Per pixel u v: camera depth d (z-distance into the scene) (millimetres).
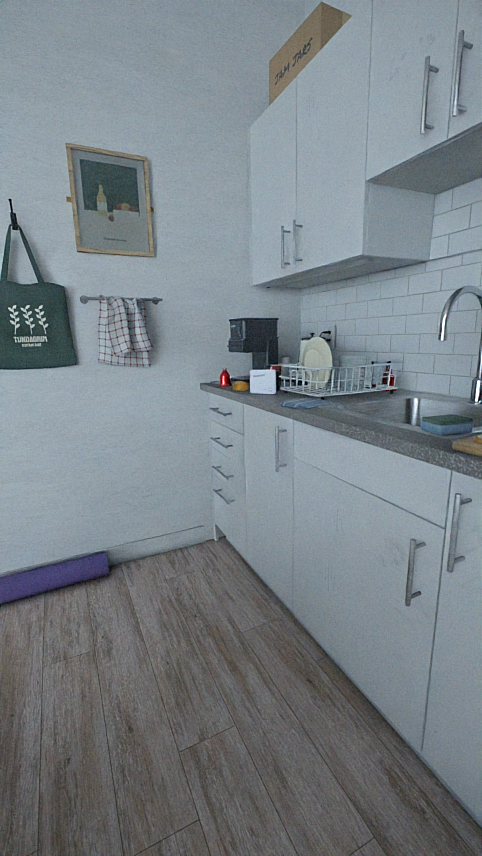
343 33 1270
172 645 1495
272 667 1384
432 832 914
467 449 752
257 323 1864
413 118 1081
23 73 1498
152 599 1763
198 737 1147
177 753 1104
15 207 1571
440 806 964
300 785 1017
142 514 2067
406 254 1400
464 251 1327
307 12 1889
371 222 1309
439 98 1007
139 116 1694
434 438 869
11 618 1663
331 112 1365
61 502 1877
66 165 1616
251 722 1188
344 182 1350
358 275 1779
